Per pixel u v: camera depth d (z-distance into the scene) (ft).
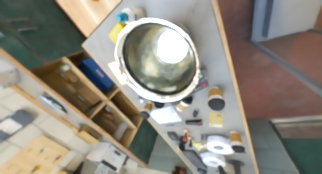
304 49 3.262
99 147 5.344
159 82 1.126
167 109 2.250
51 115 4.766
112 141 5.077
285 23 2.480
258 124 5.192
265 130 4.864
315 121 4.546
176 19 1.208
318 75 3.556
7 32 3.243
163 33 1.189
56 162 4.525
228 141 2.140
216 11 1.066
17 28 3.434
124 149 5.434
